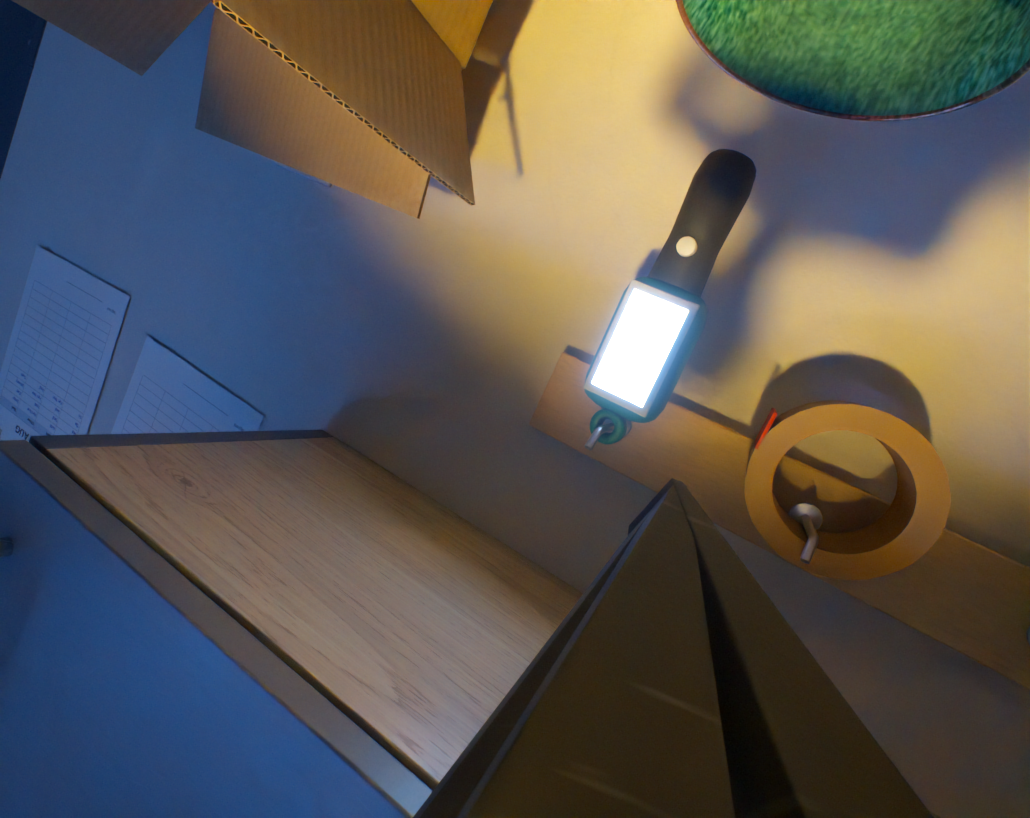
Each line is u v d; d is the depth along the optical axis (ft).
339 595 1.055
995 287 1.233
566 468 1.587
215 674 0.821
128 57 1.741
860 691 1.305
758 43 0.966
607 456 1.478
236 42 1.674
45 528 0.982
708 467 1.383
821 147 1.370
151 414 2.224
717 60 0.961
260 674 0.804
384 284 1.837
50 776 0.957
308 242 1.962
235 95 1.702
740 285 1.429
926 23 0.893
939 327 1.269
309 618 0.956
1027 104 1.222
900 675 1.277
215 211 2.136
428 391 1.763
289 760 0.765
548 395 1.545
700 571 0.175
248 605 0.921
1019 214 1.221
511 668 1.071
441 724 0.856
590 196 1.585
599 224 1.572
